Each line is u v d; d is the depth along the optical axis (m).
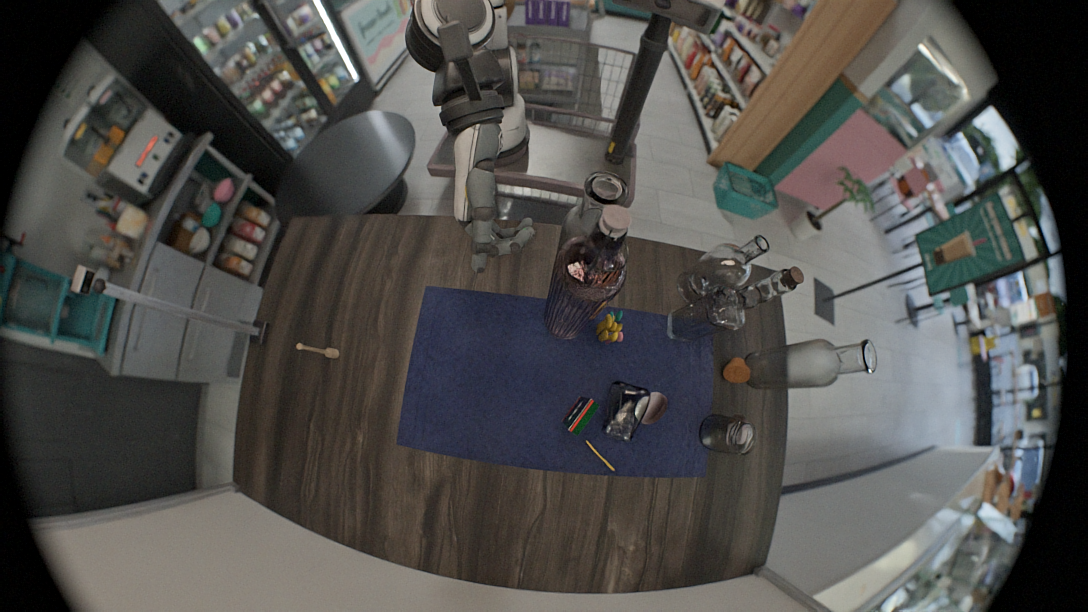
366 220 0.569
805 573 0.420
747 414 0.470
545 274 0.535
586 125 1.688
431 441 0.458
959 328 1.373
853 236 1.557
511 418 0.469
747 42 0.975
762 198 1.580
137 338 0.511
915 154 1.027
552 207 1.332
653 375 0.486
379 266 0.540
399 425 0.464
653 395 0.451
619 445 0.458
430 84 1.848
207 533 0.245
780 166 1.279
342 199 1.098
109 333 0.413
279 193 1.131
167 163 0.535
